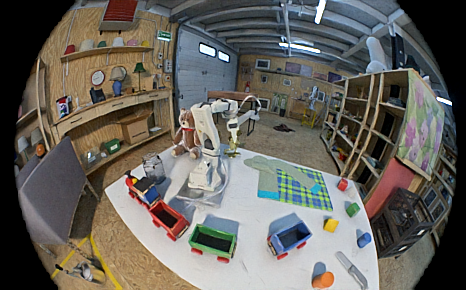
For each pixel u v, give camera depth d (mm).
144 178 295
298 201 372
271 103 4645
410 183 338
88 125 869
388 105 495
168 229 210
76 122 497
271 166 526
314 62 3186
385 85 634
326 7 628
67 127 402
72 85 425
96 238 414
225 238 236
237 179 459
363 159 908
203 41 2229
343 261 167
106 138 1210
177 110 2399
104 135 1166
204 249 197
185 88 2430
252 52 3905
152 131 1713
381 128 826
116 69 782
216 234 235
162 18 1072
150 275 402
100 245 391
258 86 4526
